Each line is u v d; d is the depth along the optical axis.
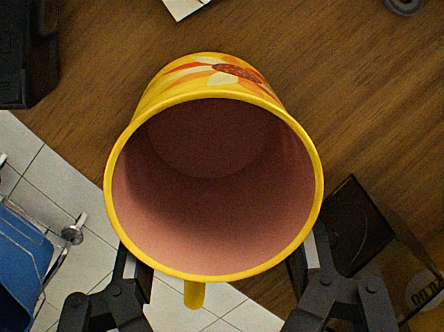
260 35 0.216
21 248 0.909
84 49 0.212
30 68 0.172
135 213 0.170
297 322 0.127
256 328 1.442
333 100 0.238
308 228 0.157
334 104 0.239
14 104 0.173
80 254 1.222
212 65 0.175
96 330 0.152
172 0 0.193
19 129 1.005
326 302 0.137
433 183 0.273
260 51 0.221
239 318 1.407
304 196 0.163
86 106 0.229
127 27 0.209
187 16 0.209
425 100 0.240
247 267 0.169
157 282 1.295
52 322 1.386
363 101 0.239
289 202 0.176
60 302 1.329
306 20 0.213
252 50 0.220
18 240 0.920
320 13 0.211
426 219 0.289
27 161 1.054
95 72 0.220
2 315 0.998
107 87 0.225
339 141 0.251
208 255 0.179
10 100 0.172
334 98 0.237
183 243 0.182
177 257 0.172
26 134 1.014
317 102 0.238
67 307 0.144
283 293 0.313
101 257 1.232
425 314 0.248
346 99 0.238
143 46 0.215
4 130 1.001
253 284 0.306
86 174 0.251
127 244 0.156
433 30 0.217
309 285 0.144
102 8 0.202
